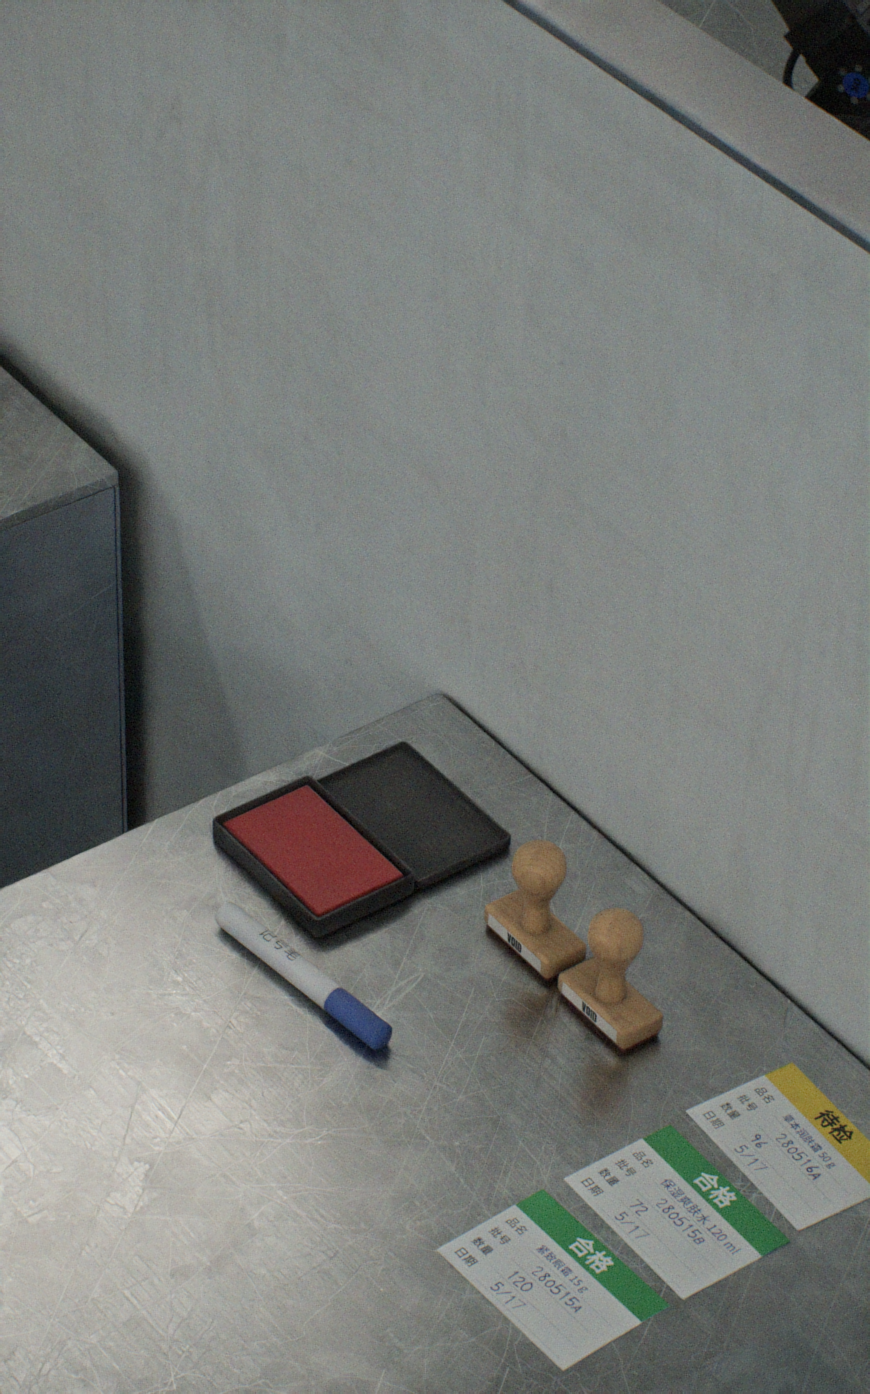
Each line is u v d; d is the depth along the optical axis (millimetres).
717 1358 2051
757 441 2097
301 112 2361
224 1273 2087
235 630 2685
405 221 2309
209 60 2429
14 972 2260
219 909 2286
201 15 2417
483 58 2179
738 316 2070
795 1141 2173
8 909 2301
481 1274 2090
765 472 2101
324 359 2448
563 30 2096
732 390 2099
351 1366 2040
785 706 2167
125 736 2895
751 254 2040
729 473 2129
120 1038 2221
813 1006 2256
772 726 2185
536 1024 2240
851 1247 2114
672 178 2073
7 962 2267
